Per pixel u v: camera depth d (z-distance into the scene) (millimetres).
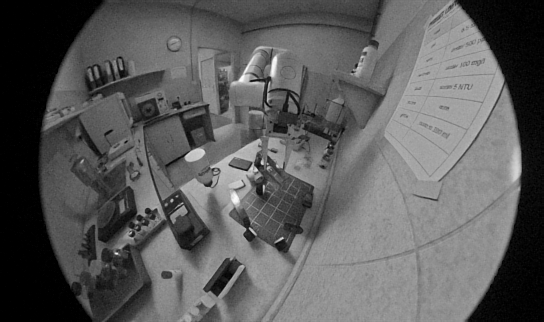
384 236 85
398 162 116
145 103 711
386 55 222
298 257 300
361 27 665
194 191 408
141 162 405
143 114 749
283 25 1110
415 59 69
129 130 512
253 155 668
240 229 343
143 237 181
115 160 348
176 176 1352
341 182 376
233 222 356
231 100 342
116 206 167
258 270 254
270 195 471
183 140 1528
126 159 399
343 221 211
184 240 223
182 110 1278
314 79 1592
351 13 558
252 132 1084
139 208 256
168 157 1374
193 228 253
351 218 186
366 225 130
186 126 1827
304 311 97
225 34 1262
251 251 295
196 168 299
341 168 472
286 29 1179
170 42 649
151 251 178
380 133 207
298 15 917
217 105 3311
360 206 177
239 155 647
